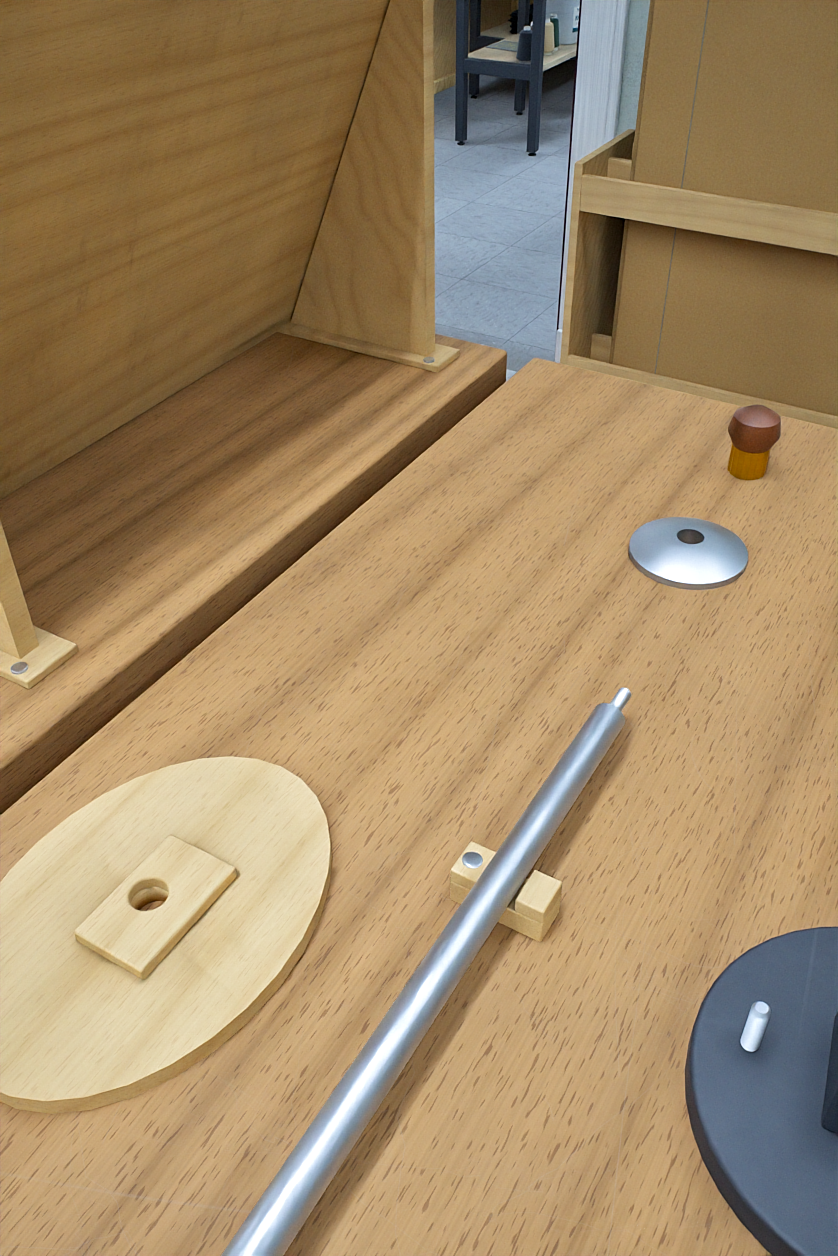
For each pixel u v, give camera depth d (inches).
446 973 13.97
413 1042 13.35
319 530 24.79
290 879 15.92
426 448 28.13
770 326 77.15
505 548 23.00
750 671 19.87
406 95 25.89
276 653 20.40
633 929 15.56
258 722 18.96
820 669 19.90
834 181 70.02
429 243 28.06
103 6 17.49
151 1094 13.71
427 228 27.73
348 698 19.42
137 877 15.68
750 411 24.28
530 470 25.47
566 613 21.26
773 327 77.08
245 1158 13.08
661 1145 13.15
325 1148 12.21
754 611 21.25
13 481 24.54
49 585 22.14
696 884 16.17
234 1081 13.84
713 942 15.38
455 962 14.11
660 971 15.03
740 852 16.63
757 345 78.37
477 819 17.19
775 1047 13.60
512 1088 13.73
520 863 15.36
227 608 22.57
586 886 16.16
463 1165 12.99
